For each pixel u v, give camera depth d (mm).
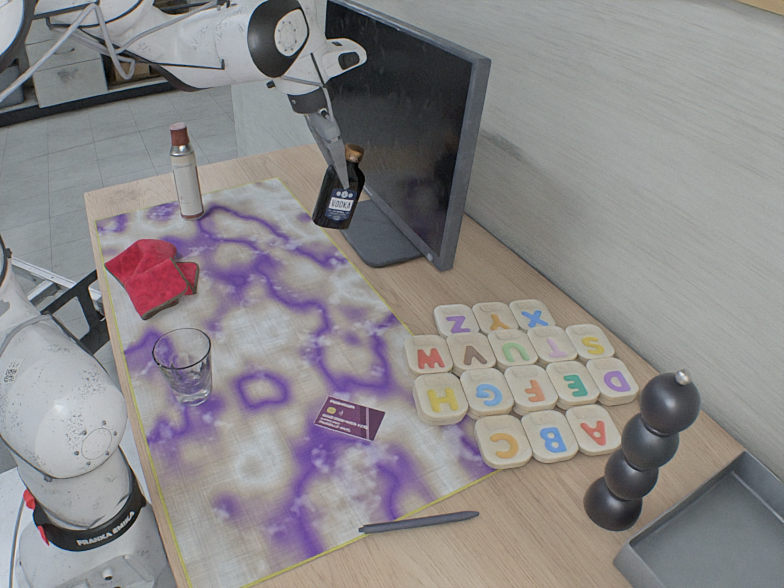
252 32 584
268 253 1059
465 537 620
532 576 581
